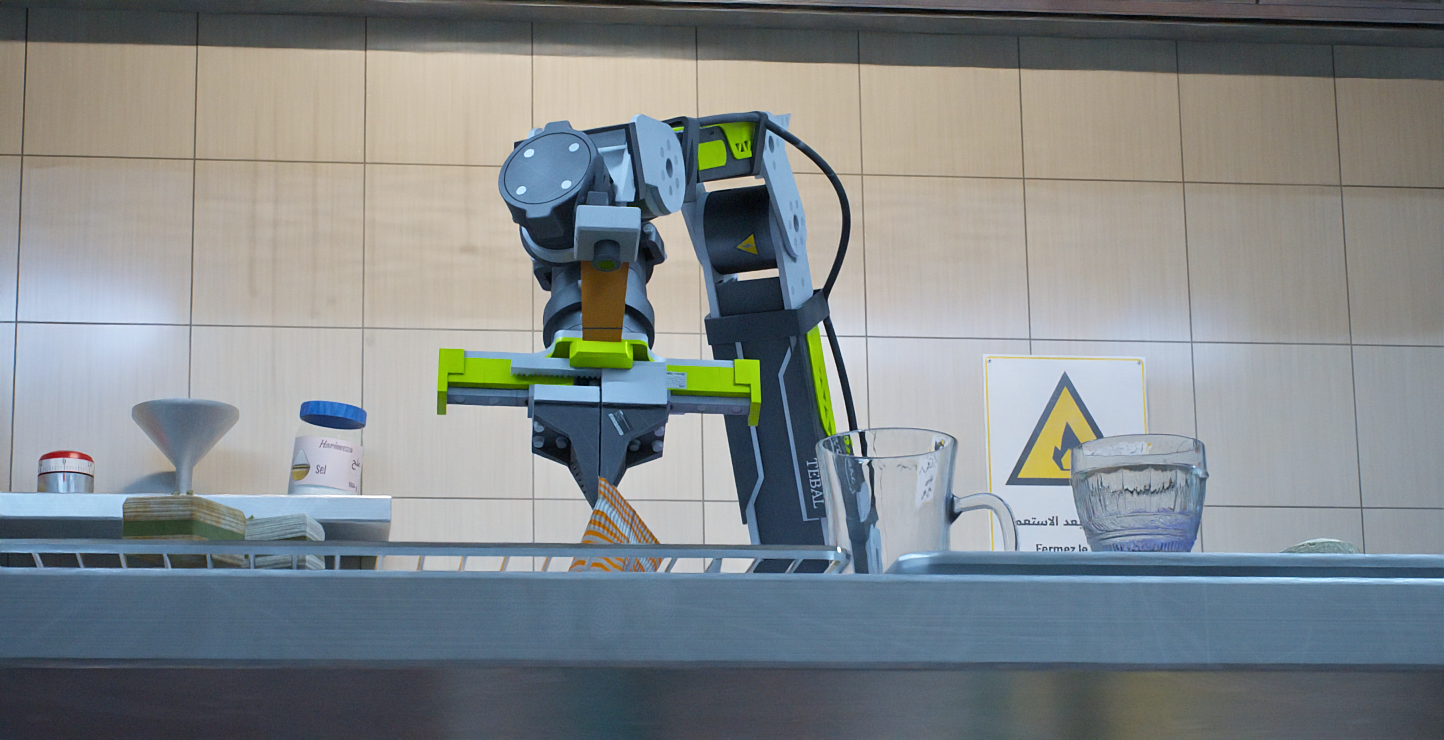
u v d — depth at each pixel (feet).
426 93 13.013
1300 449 13.120
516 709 4.759
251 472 12.567
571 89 13.093
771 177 7.222
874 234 13.109
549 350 6.280
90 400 12.555
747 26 13.218
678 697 4.674
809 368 7.364
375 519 11.918
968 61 13.334
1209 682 4.621
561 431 6.162
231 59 12.946
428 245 12.867
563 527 12.669
